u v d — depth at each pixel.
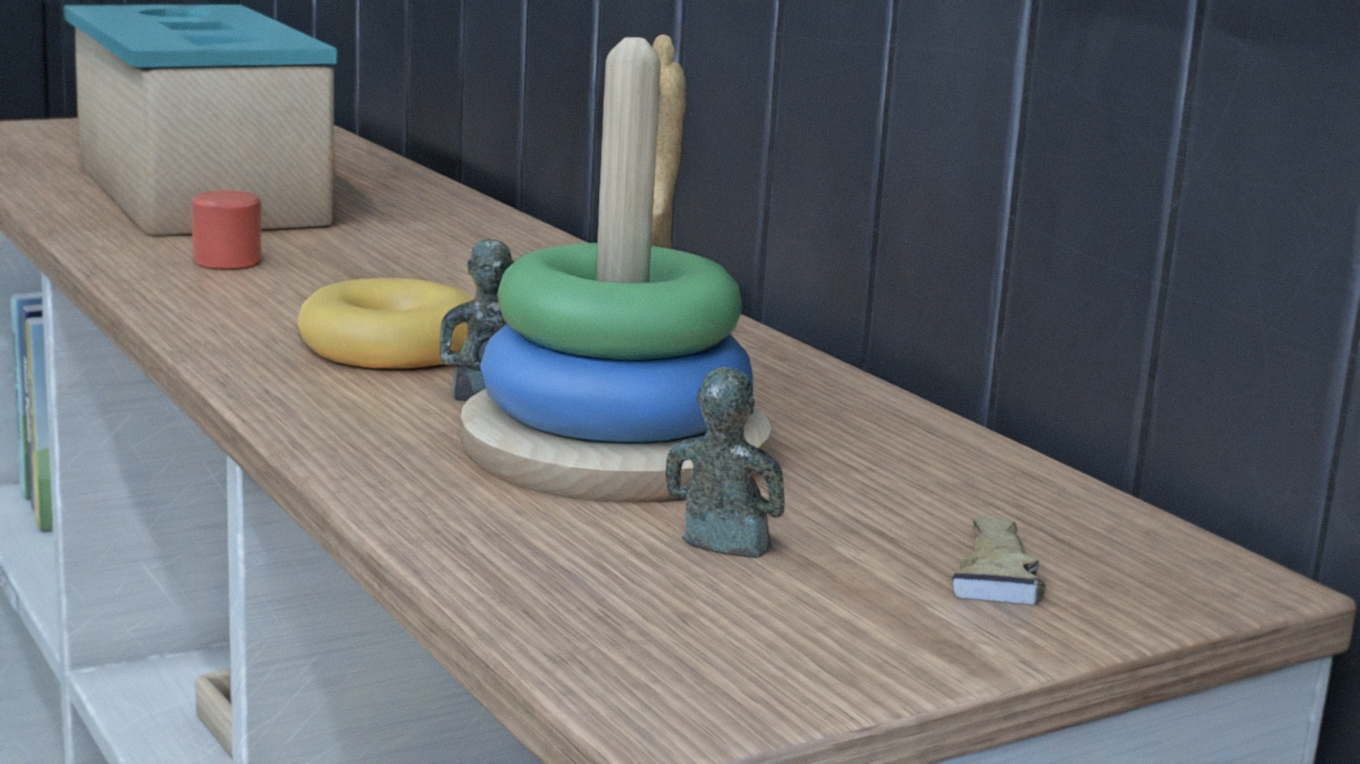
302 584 0.863
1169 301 0.770
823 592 0.660
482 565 0.666
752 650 0.612
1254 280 0.730
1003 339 0.863
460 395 0.844
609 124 0.745
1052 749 0.626
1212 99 0.738
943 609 0.652
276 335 0.926
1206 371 0.756
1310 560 0.722
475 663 0.607
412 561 0.666
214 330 0.928
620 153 0.745
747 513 0.682
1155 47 0.762
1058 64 0.812
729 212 1.051
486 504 0.723
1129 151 0.781
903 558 0.695
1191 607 0.665
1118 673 0.620
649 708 0.569
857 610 0.647
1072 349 0.824
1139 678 0.627
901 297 0.923
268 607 0.858
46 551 1.378
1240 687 0.670
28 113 2.416
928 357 0.910
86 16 1.210
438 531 0.694
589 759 0.544
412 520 0.703
